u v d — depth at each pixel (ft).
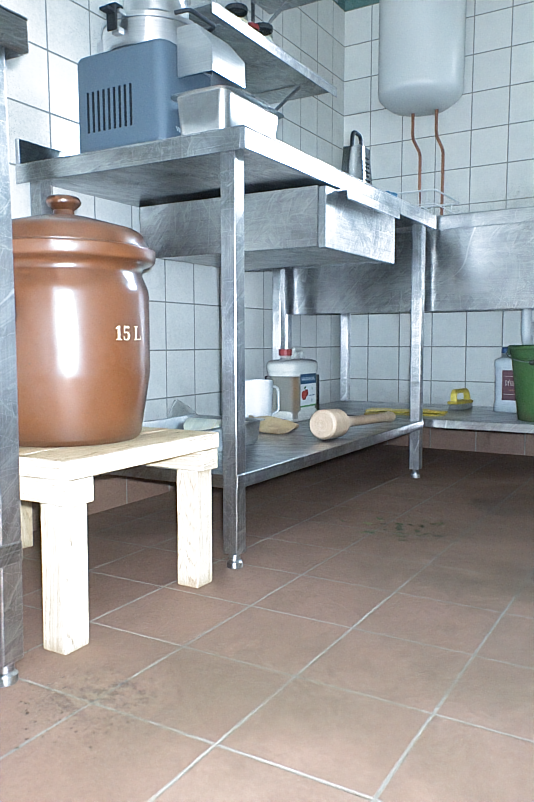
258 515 6.504
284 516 6.465
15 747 2.836
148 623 4.039
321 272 8.926
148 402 7.223
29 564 5.119
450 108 10.088
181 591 4.547
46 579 3.672
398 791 2.551
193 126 5.062
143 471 5.325
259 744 2.839
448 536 5.805
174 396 7.582
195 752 2.787
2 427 3.226
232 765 2.702
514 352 8.136
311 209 5.808
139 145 5.086
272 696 3.213
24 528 5.501
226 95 4.938
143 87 5.258
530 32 9.512
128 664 3.535
